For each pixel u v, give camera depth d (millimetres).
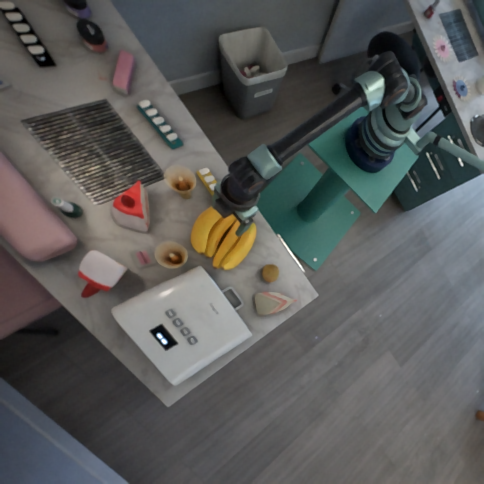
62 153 630
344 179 940
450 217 2278
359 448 1811
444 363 2201
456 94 1272
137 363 687
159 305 627
